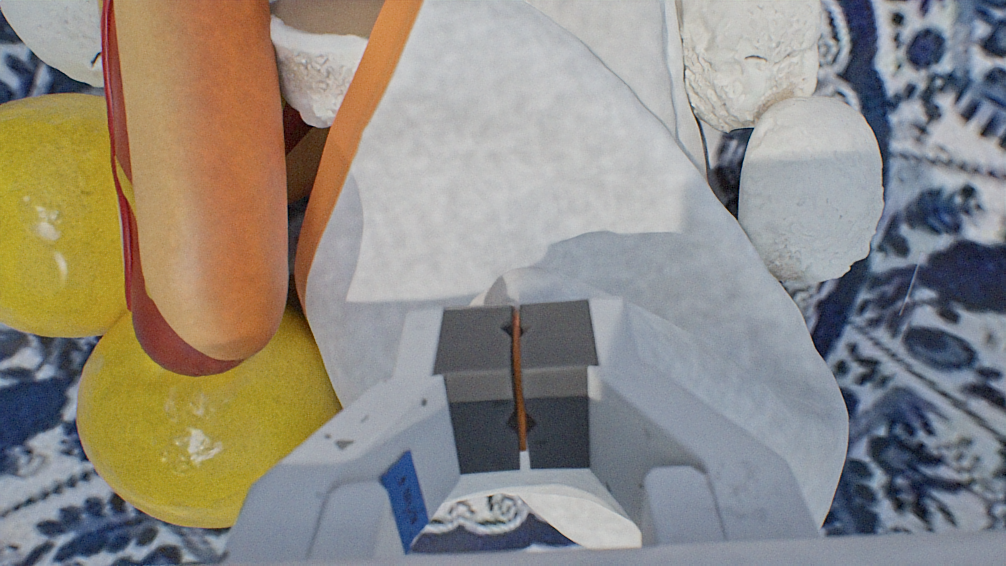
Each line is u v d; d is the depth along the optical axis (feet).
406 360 0.265
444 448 0.269
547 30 0.465
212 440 0.473
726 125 0.612
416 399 0.243
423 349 0.271
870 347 0.624
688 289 0.552
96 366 0.490
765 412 0.441
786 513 0.186
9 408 0.614
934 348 0.592
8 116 0.481
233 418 0.478
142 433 0.466
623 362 0.254
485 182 0.507
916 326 0.604
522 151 0.496
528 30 0.457
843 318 0.642
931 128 0.596
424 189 0.507
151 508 0.503
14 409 0.616
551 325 0.279
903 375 0.603
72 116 0.494
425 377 0.255
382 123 0.469
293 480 0.210
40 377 0.633
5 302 0.482
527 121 0.477
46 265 0.472
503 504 0.702
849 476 0.607
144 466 0.472
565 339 0.270
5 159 0.461
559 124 0.479
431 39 0.438
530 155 0.498
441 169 0.501
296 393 0.514
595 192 0.518
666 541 0.182
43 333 0.519
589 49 0.482
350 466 0.217
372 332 0.485
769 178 0.510
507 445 0.279
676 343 0.410
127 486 0.487
